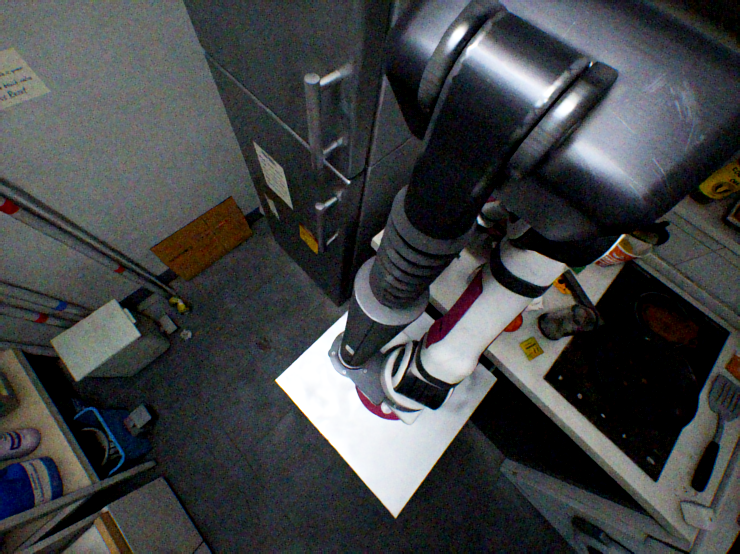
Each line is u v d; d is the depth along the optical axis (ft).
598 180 0.260
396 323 0.646
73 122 2.812
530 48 0.195
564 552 4.398
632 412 2.398
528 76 0.194
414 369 1.341
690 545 2.250
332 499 4.416
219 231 5.251
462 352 1.118
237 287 5.492
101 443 4.221
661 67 0.242
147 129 3.302
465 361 1.135
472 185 0.264
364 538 4.278
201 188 4.425
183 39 2.952
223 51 2.250
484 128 0.220
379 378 1.791
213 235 5.212
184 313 5.209
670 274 2.881
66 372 4.784
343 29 1.283
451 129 0.241
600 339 2.460
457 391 2.394
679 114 0.240
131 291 4.911
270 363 5.051
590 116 0.258
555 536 4.459
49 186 3.043
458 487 4.588
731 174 2.273
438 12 0.294
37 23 2.255
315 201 2.841
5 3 2.079
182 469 4.422
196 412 4.710
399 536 4.315
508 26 0.200
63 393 4.676
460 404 2.360
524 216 0.427
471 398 2.382
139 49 2.771
